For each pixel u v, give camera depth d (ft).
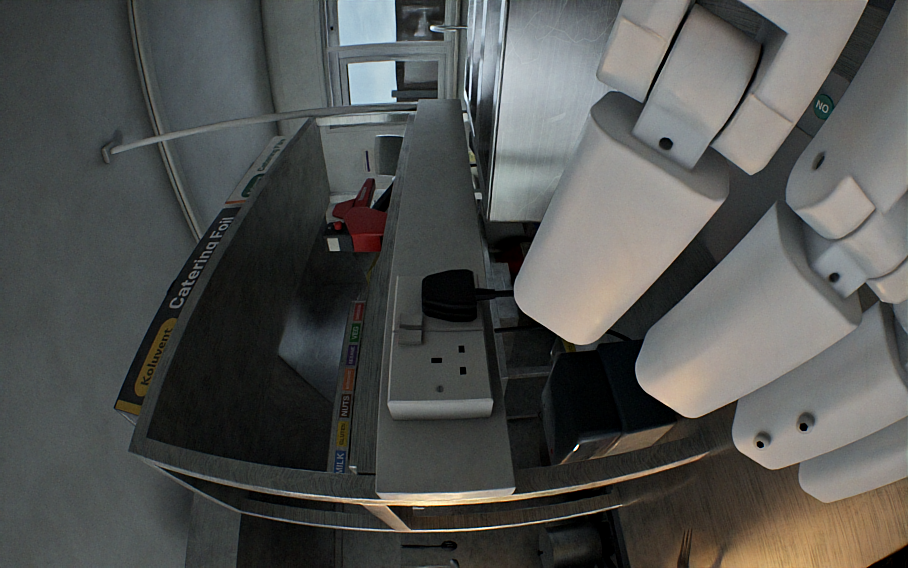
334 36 6.976
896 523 0.239
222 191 5.511
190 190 4.318
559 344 6.671
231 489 1.319
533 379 7.955
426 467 0.877
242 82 5.706
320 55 6.774
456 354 1.026
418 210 1.735
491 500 0.943
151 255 3.595
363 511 5.480
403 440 0.929
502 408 1.028
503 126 1.298
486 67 1.641
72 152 1.971
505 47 1.097
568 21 1.040
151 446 0.811
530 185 1.483
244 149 6.211
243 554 3.609
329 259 8.929
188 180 4.421
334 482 0.895
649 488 1.346
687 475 1.099
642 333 1.553
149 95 3.073
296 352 7.546
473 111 2.383
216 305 1.486
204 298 1.382
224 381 1.484
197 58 4.063
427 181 1.941
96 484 1.823
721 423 0.969
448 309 1.087
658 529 1.204
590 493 5.867
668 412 1.243
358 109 2.915
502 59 1.145
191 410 1.163
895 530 0.232
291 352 7.252
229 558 2.623
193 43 3.842
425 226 1.645
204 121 4.656
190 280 1.555
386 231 1.770
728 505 0.840
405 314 1.095
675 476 1.174
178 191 4.106
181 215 4.300
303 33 6.345
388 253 1.652
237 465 0.865
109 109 2.443
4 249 1.117
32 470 0.970
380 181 9.180
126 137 2.864
